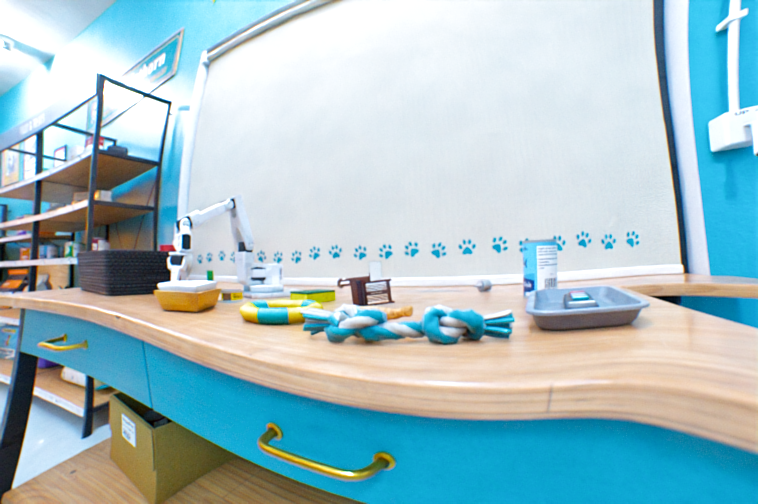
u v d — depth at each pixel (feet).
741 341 0.695
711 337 0.719
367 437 0.870
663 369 0.541
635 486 0.578
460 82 3.501
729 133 2.121
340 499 2.195
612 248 2.756
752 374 0.527
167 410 1.342
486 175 3.363
